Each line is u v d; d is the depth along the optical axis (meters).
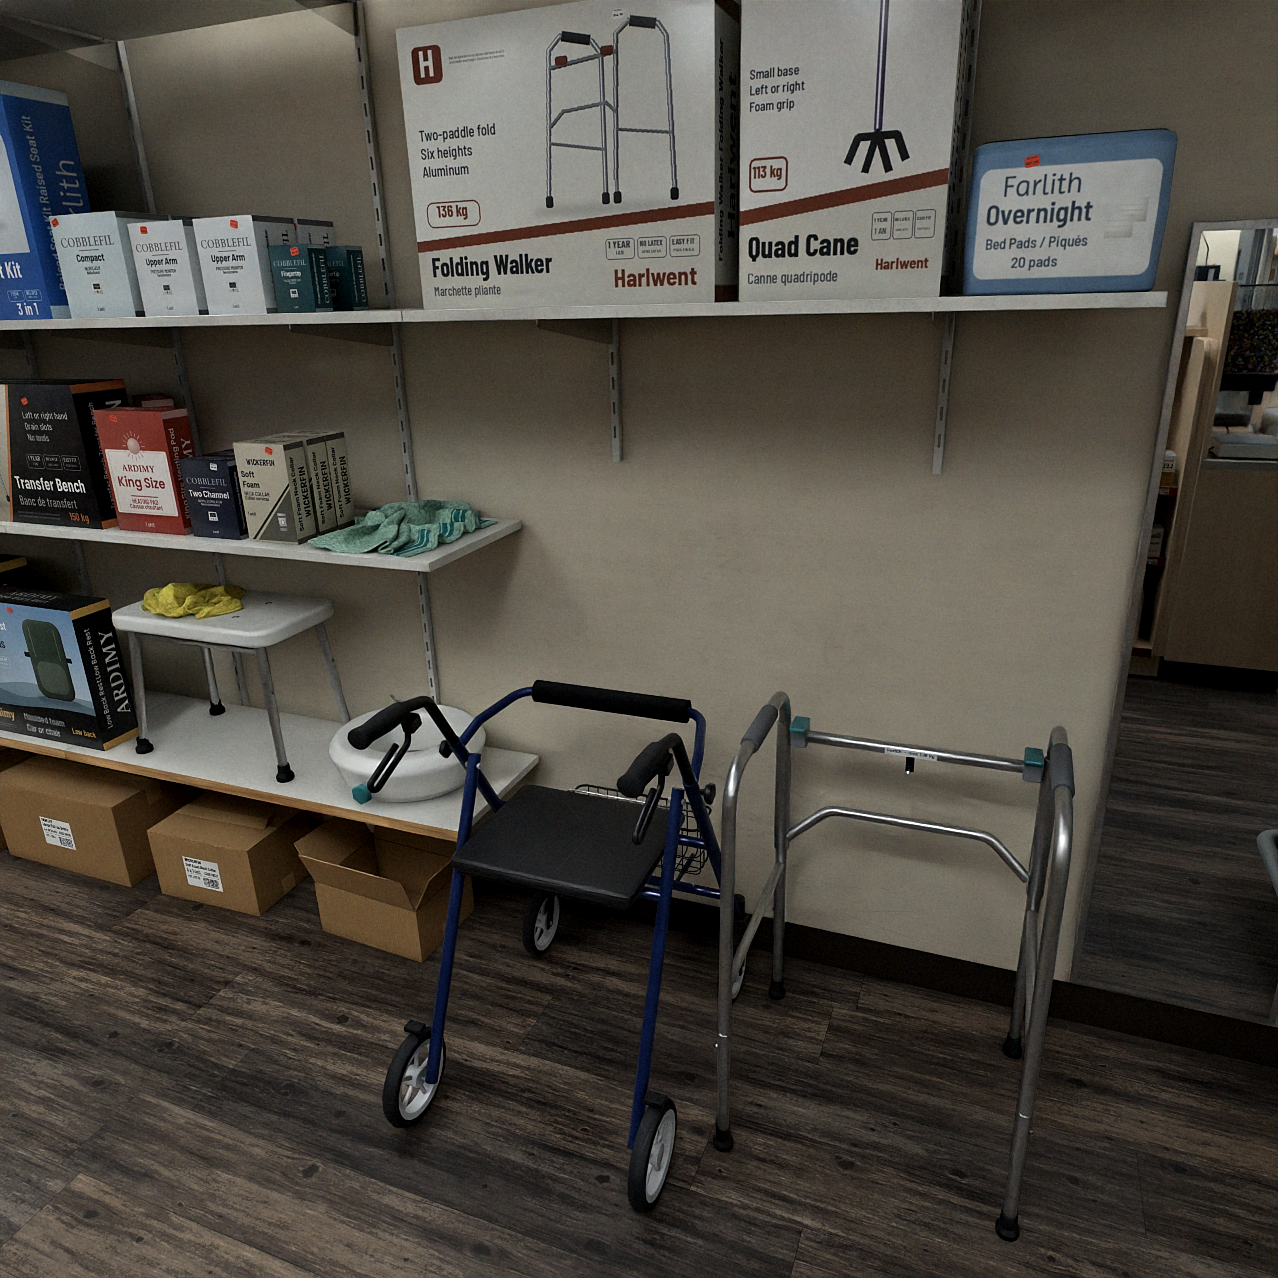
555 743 2.329
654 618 2.107
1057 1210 1.637
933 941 2.118
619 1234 1.618
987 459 1.735
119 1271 1.580
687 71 1.371
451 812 2.086
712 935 2.343
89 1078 1.979
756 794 2.162
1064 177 1.252
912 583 1.864
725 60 1.398
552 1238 1.614
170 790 2.716
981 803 1.965
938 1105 1.854
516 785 2.421
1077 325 1.610
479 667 2.338
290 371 2.251
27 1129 1.860
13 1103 1.922
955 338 1.687
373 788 1.593
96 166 2.262
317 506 2.002
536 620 2.227
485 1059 1.998
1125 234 1.248
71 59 2.186
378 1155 1.781
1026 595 1.790
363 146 1.988
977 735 1.919
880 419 1.782
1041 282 1.304
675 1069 1.958
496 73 1.472
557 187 1.497
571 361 1.975
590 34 1.402
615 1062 1.980
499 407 2.075
